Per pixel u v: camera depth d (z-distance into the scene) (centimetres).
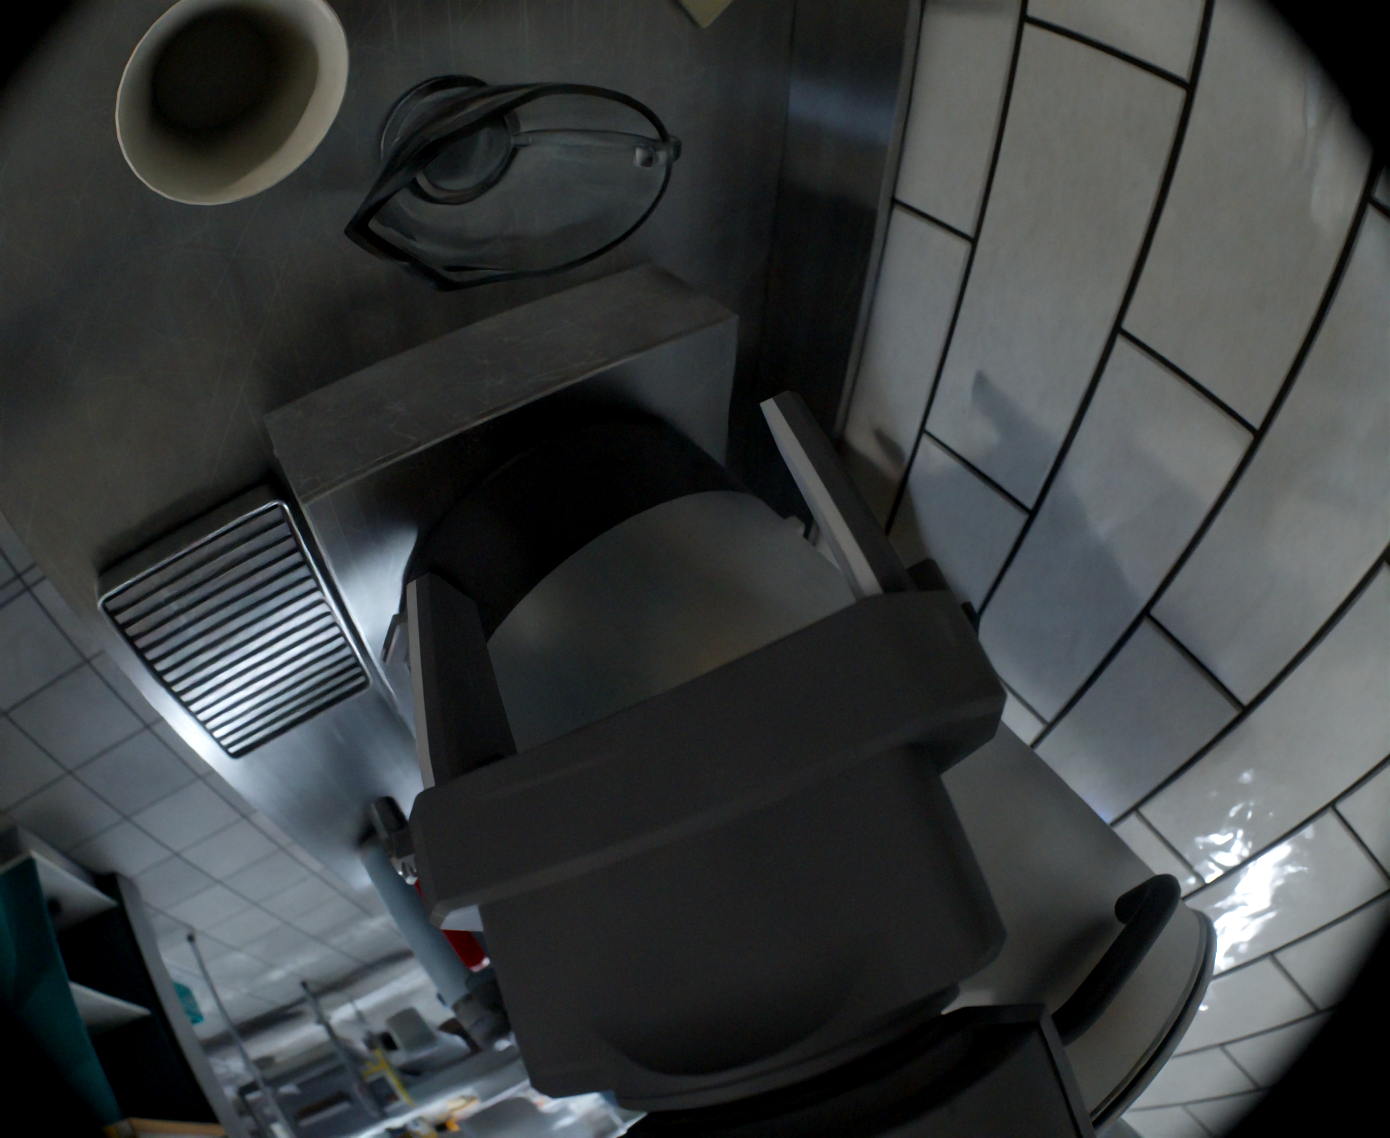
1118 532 39.6
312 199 29.4
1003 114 32.8
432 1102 256.4
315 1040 365.8
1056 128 30.4
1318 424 25.0
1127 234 30.4
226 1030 279.9
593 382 37.8
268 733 48.0
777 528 36.9
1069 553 43.7
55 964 105.0
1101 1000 16.2
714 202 45.5
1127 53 24.3
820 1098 8.3
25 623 107.4
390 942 322.4
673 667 29.5
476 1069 295.4
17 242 19.8
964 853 9.9
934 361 46.6
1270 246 23.4
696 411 44.7
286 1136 345.5
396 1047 486.5
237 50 21.4
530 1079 9.9
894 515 57.4
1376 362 20.6
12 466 25.5
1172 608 37.9
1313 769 30.5
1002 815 25.0
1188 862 42.4
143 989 139.6
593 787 11.8
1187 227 27.1
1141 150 27.0
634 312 41.4
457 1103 265.0
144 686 39.3
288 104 21.6
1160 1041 17.4
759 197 47.5
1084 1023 15.9
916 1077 8.3
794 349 55.2
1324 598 27.7
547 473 36.2
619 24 32.4
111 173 21.5
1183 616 37.3
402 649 34.6
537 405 36.4
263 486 37.2
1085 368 36.9
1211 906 40.8
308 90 20.7
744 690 11.7
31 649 111.2
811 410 57.0
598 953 10.7
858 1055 8.3
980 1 29.0
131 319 26.6
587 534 33.7
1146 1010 18.5
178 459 32.9
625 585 31.9
